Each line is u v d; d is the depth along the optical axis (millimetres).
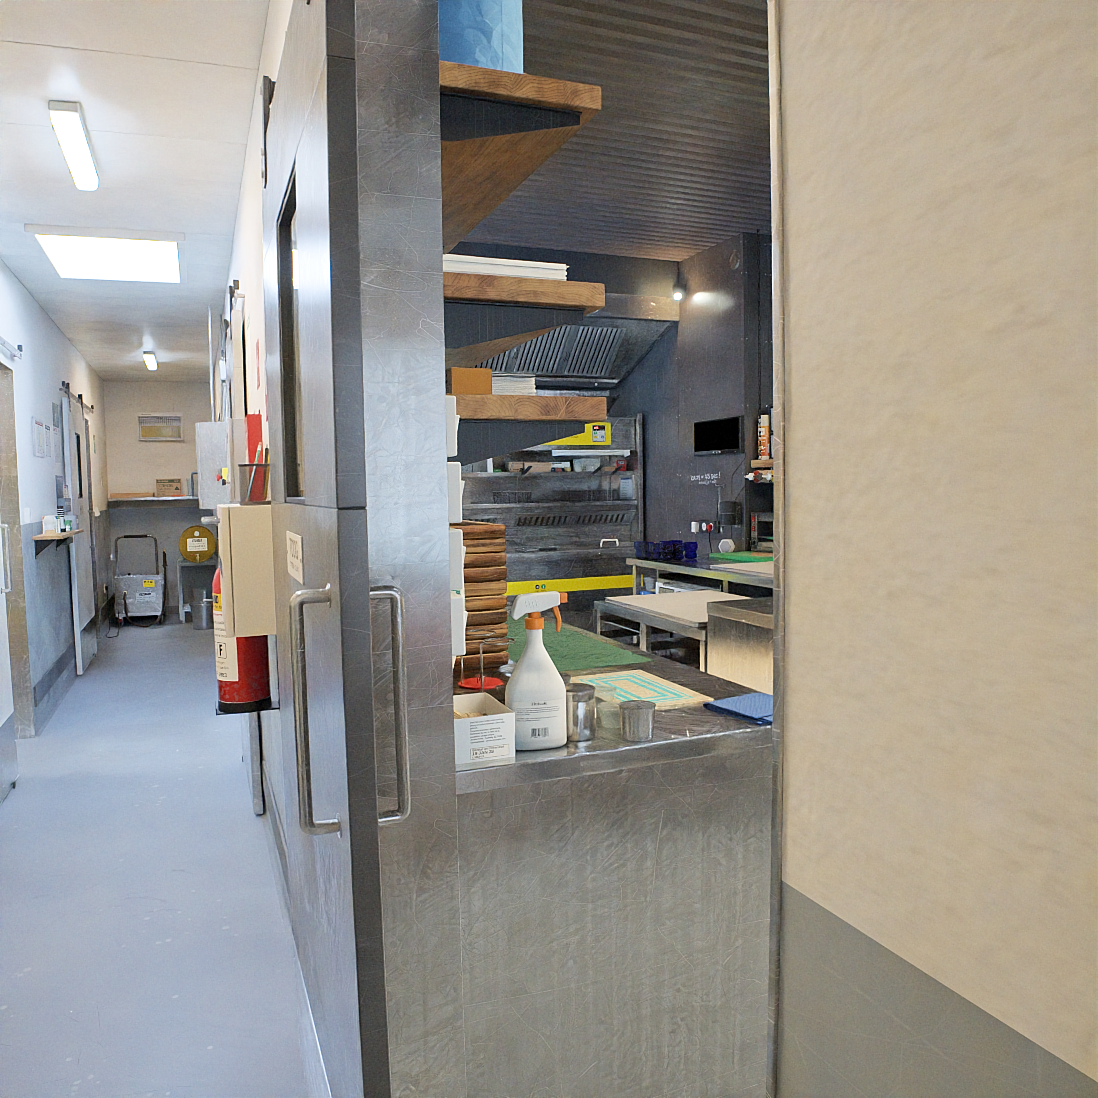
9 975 2356
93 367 8289
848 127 276
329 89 970
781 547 318
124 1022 2151
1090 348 204
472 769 1396
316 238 1078
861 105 270
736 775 1607
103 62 2395
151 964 2432
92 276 4722
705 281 5839
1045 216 213
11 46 2270
